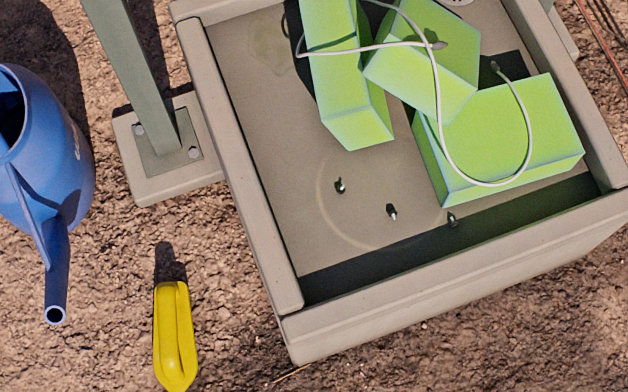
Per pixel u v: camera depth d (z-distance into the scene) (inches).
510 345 42.82
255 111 38.77
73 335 43.14
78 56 48.79
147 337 43.12
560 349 42.70
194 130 45.76
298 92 39.08
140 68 35.33
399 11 33.92
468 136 35.67
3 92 44.39
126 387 42.22
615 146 36.20
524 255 34.75
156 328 41.86
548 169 36.19
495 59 39.65
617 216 35.23
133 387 42.23
